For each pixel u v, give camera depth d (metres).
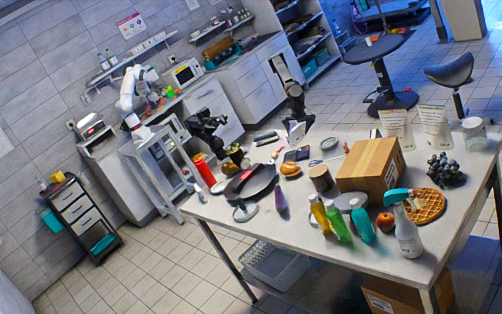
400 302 1.420
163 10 4.426
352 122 3.872
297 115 1.851
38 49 3.587
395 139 1.457
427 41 4.836
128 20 4.160
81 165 3.935
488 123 2.817
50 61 3.673
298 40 5.781
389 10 5.784
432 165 1.365
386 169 1.359
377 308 1.594
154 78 4.401
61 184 3.446
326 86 5.037
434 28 5.141
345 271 1.962
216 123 2.130
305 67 5.340
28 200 3.597
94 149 3.787
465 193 1.240
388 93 3.699
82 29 3.856
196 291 2.730
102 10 3.975
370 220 1.358
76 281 3.589
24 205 3.573
